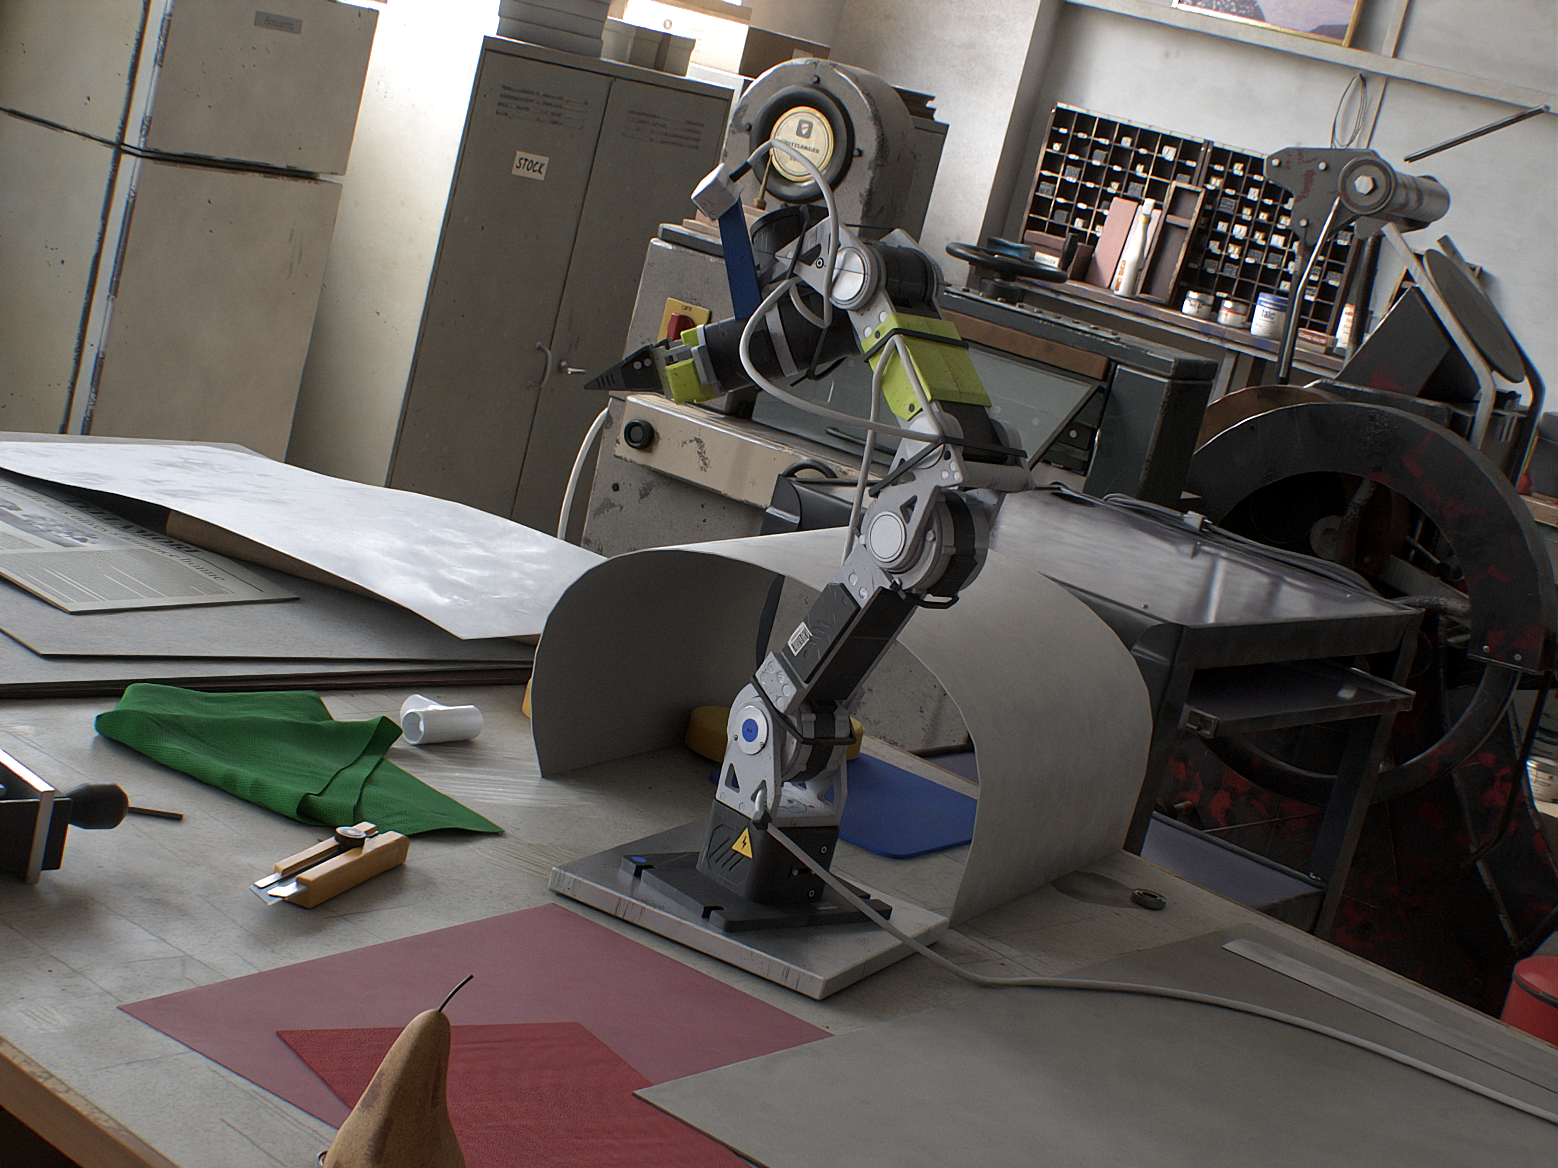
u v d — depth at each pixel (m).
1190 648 2.873
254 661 2.358
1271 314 6.964
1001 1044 1.902
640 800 2.280
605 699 2.384
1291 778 5.054
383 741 2.250
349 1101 1.542
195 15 4.596
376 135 5.582
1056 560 3.093
